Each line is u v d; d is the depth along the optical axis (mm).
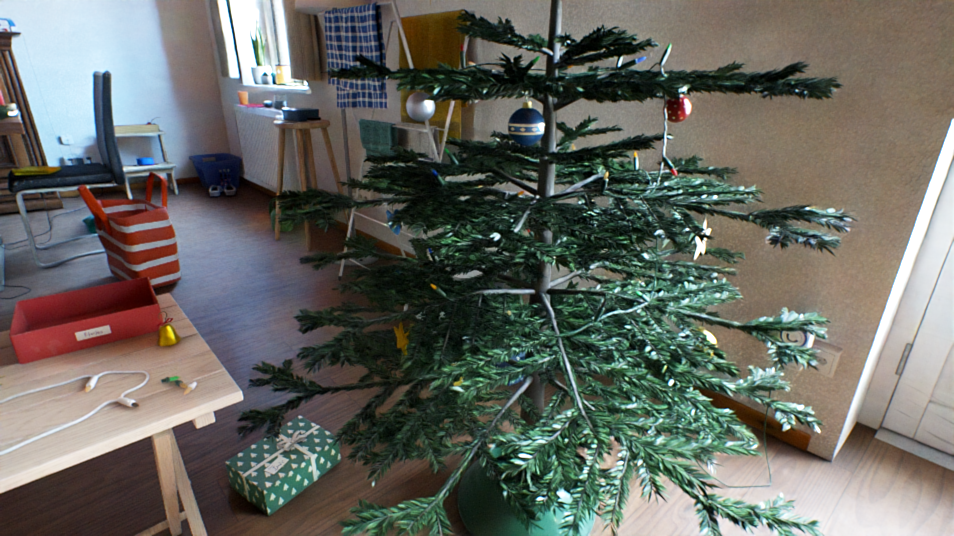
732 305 1454
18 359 736
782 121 1246
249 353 1829
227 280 2468
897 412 1433
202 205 3845
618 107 1577
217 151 4686
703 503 723
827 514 1188
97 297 897
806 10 1156
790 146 1246
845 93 1139
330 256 1081
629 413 923
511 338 778
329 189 3311
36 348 745
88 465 1299
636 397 965
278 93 3564
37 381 701
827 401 1323
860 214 1172
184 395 676
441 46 2036
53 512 1160
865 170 1145
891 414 1445
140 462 1312
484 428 894
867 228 1168
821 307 1280
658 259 1097
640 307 884
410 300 882
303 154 2777
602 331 795
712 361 717
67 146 3950
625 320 824
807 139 1216
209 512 1167
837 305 1252
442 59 2051
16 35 3328
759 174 1315
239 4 3868
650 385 672
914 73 1044
